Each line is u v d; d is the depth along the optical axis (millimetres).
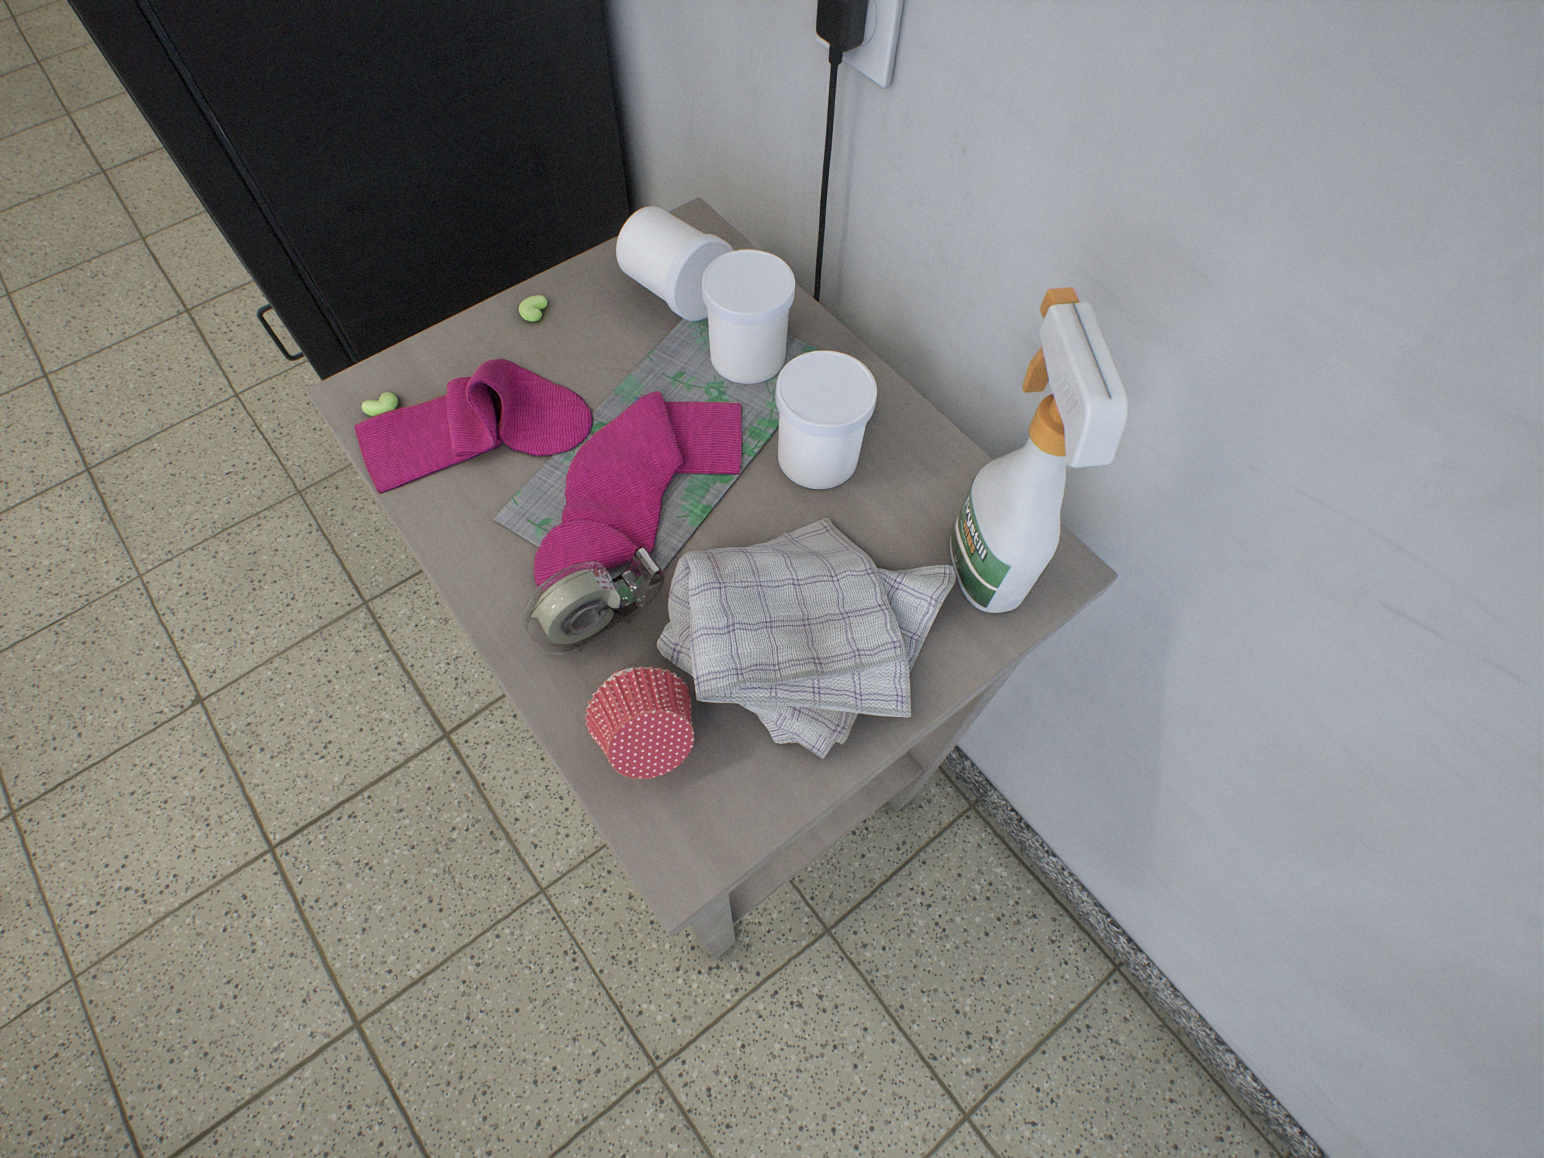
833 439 594
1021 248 612
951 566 602
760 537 632
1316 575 561
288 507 1511
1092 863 1096
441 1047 1113
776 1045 1121
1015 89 540
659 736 504
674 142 934
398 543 1479
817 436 586
